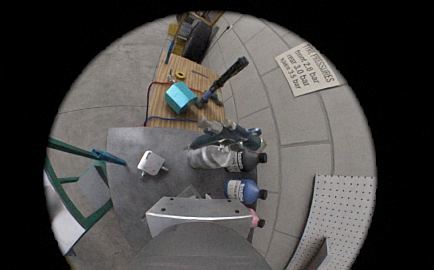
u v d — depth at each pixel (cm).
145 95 77.3
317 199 20.0
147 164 20.8
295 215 28.9
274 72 22.0
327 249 10.8
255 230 48.1
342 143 11.3
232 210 11.1
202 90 44.1
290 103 23.3
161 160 23.0
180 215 9.2
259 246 45.1
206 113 47.1
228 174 45.2
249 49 23.6
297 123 23.9
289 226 30.9
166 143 27.3
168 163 28.2
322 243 15.5
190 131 32.1
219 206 12.2
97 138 52.0
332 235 12.9
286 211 32.7
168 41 62.3
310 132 20.6
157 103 30.7
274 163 36.5
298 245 24.3
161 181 27.1
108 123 57.3
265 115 34.8
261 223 30.6
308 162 23.6
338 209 12.8
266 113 34.0
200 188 36.0
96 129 49.2
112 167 17.6
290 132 27.5
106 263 47.1
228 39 28.4
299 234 26.2
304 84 14.9
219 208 11.6
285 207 33.2
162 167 24.7
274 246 36.5
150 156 21.1
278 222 36.0
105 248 52.5
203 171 36.5
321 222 17.7
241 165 33.3
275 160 35.8
